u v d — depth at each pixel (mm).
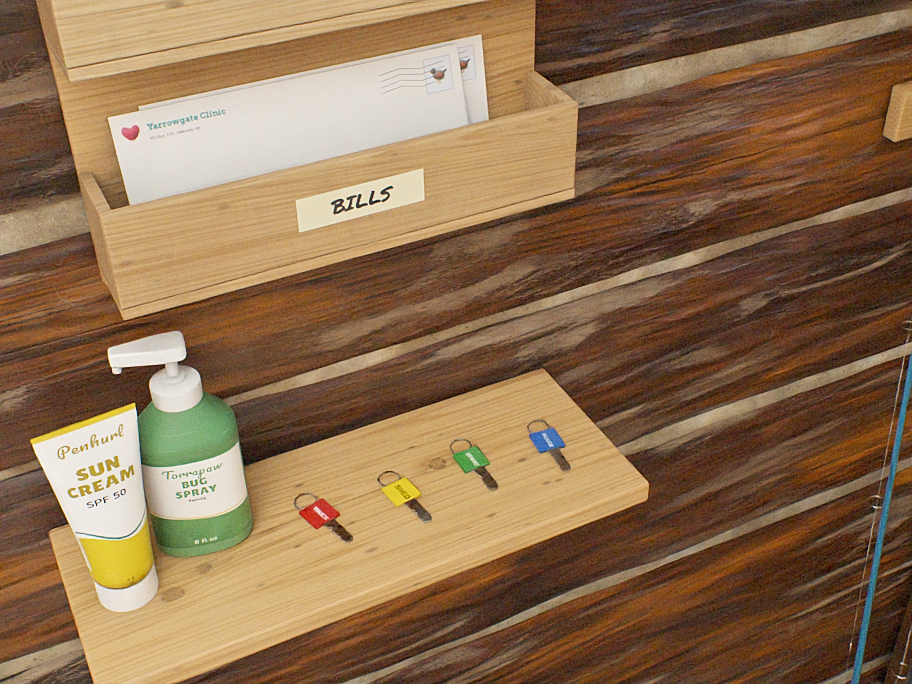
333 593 837
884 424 1365
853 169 1103
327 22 700
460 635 1211
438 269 940
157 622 819
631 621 1348
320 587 841
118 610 825
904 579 1598
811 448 1321
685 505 1266
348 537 877
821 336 1222
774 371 1215
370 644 1153
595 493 913
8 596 918
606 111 939
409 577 851
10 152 734
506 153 811
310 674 1139
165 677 791
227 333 881
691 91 969
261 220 752
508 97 864
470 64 828
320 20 698
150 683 788
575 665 1342
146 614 824
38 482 877
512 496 912
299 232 769
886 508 1307
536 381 1026
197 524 846
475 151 799
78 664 996
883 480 1445
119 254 719
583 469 935
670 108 966
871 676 1718
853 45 1024
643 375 1126
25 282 786
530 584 1220
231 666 1083
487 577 1179
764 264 1117
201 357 882
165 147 752
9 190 747
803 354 1222
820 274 1166
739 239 1096
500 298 988
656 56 933
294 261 780
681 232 1047
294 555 867
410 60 805
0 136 726
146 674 784
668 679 1461
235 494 847
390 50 799
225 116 763
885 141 1100
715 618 1422
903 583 1602
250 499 915
